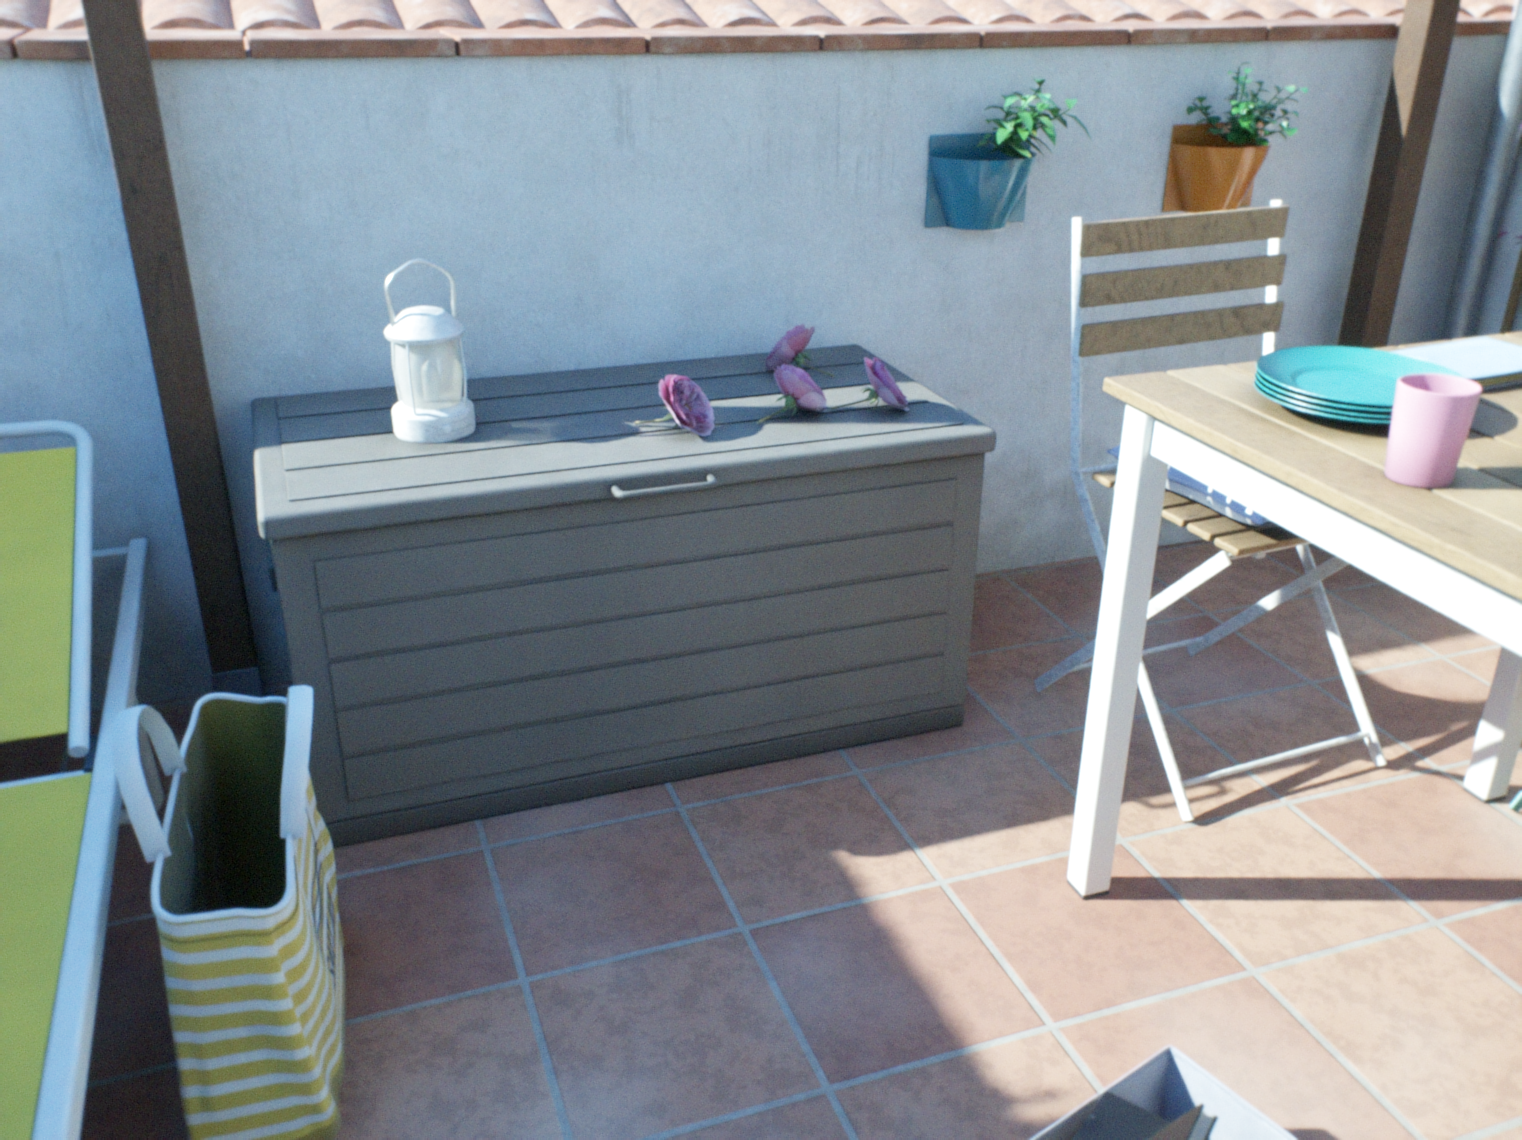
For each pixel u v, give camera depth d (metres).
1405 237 2.756
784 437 2.027
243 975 1.336
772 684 2.137
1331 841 2.024
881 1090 1.575
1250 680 2.469
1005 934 1.825
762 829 2.037
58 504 1.906
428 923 1.837
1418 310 3.009
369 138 2.128
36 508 1.897
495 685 1.969
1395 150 2.681
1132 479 1.636
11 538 1.852
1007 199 2.464
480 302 2.288
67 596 1.786
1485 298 2.930
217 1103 1.396
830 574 2.090
